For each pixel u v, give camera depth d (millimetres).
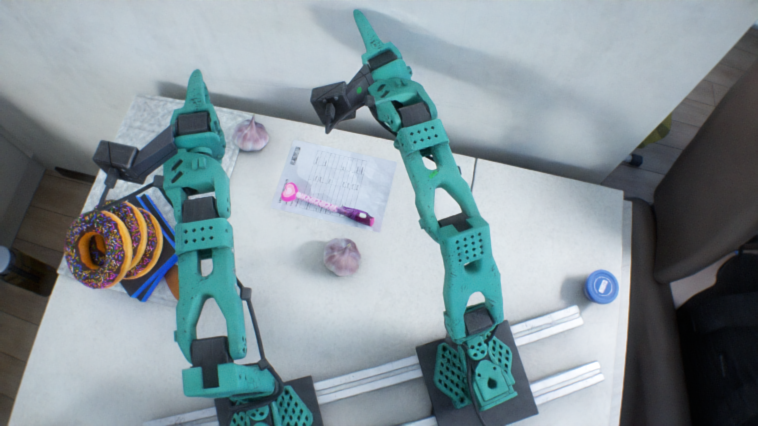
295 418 597
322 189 778
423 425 618
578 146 766
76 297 700
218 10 650
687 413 803
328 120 538
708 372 834
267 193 774
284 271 726
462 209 531
